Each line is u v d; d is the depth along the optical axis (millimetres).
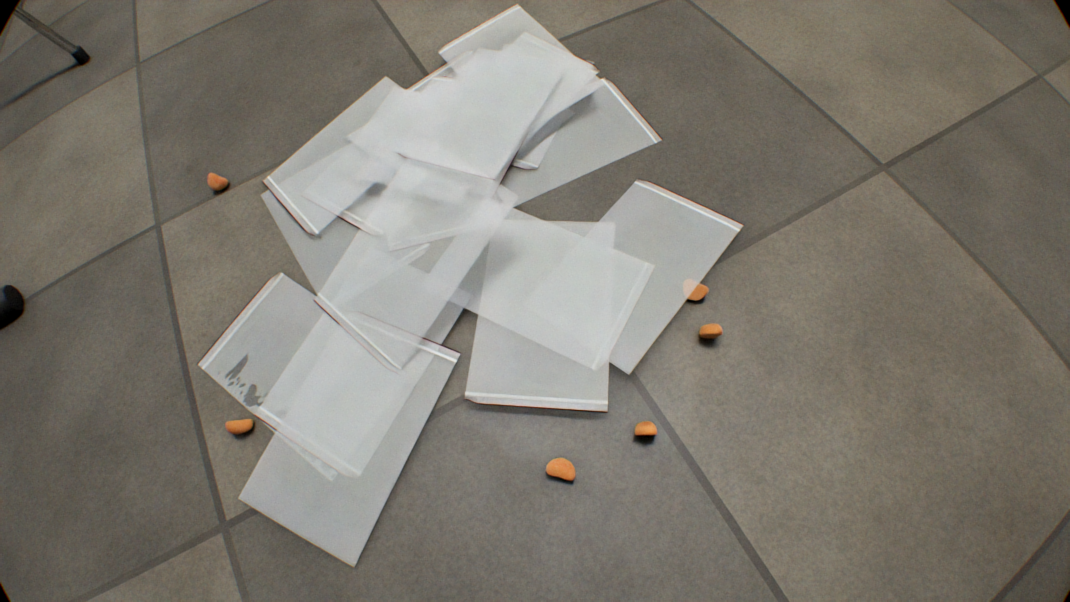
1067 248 389
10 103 605
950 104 469
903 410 343
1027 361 350
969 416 336
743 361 368
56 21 695
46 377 401
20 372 406
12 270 460
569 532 326
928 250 398
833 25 529
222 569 326
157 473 359
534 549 323
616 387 366
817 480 328
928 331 367
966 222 407
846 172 438
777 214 422
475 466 348
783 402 353
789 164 445
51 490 356
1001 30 523
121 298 432
